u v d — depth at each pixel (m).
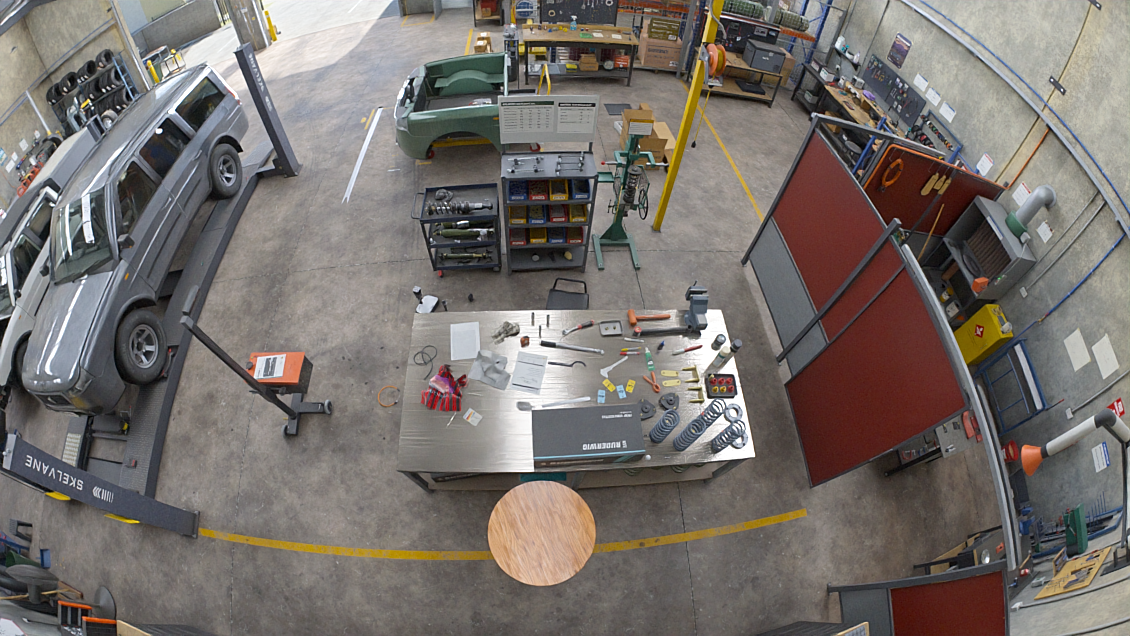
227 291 4.352
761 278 4.248
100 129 3.715
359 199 5.065
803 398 3.492
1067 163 1.906
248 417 3.597
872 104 5.223
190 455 3.351
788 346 3.774
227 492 3.215
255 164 5.348
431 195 3.912
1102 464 1.599
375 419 3.651
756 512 3.270
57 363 2.321
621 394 2.891
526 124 3.238
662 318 3.199
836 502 3.269
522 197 3.571
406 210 4.942
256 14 7.696
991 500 3.066
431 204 3.673
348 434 3.571
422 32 8.120
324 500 3.266
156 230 3.389
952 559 2.362
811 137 3.024
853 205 2.663
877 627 2.151
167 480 3.192
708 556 3.103
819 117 2.829
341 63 7.430
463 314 3.186
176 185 3.637
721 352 2.857
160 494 3.109
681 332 3.141
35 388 2.252
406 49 7.583
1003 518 1.249
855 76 5.589
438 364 2.980
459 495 3.352
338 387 3.792
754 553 3.094
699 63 2.977
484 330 3.121
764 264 4.158
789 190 3.518
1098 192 1.512
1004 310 3.445
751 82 6.684
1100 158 1.327
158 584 2.649
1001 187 3.054
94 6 4.810
